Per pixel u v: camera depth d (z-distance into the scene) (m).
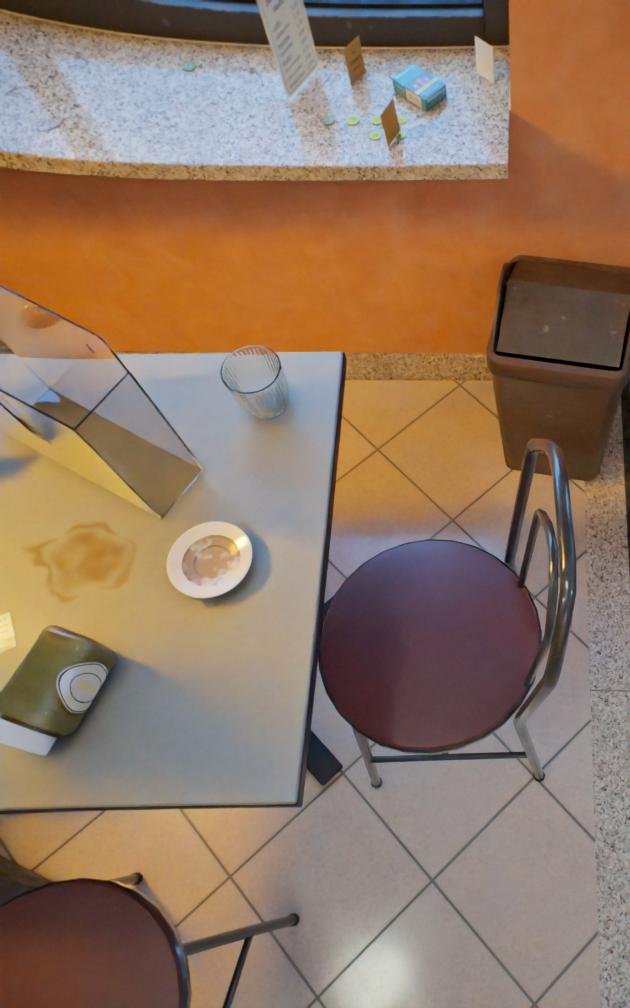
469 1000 1.463
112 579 1.035
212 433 1.128
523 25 1.255
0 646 1.000
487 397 2.041
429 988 1.474
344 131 1.370
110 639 0.999
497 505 1.904
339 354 1.180
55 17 1.475
